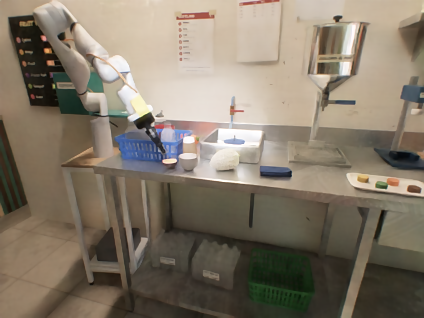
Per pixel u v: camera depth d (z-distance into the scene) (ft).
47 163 6.430
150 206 5.937
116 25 4.632
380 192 2.555
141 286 4.235
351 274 2.897
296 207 4.869
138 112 2.704
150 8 4.351
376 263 4.795
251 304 3.894
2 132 6.337
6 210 6.649
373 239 2.706
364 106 3.935
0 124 6.273
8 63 5.664
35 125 6.090
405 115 3.494
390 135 3.909
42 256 5.745
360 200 2.480
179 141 3.355
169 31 4.395
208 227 5.658
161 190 5.676
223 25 4.111
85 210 6.638
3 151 6.427
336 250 4.943
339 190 2.602
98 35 4.804
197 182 2.957
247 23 3.985
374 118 3.953
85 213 6.679
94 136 4.172
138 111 2.706
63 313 4.383
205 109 4.706
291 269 4.405
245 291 4.124
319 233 4.921
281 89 4.199
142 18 4.450
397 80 3.694
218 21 4.112
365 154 3.723
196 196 5.457
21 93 5.863
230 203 5.270
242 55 4.172
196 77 4.542
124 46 4.731
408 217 2.429
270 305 3.875
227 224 5.479
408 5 3.368
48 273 5.257
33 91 5.664
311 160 3.331
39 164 6.529
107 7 4.562
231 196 5.203
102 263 4.841
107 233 5.199
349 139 4.100
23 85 5.762
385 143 3.968
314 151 3.696
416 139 3.826
